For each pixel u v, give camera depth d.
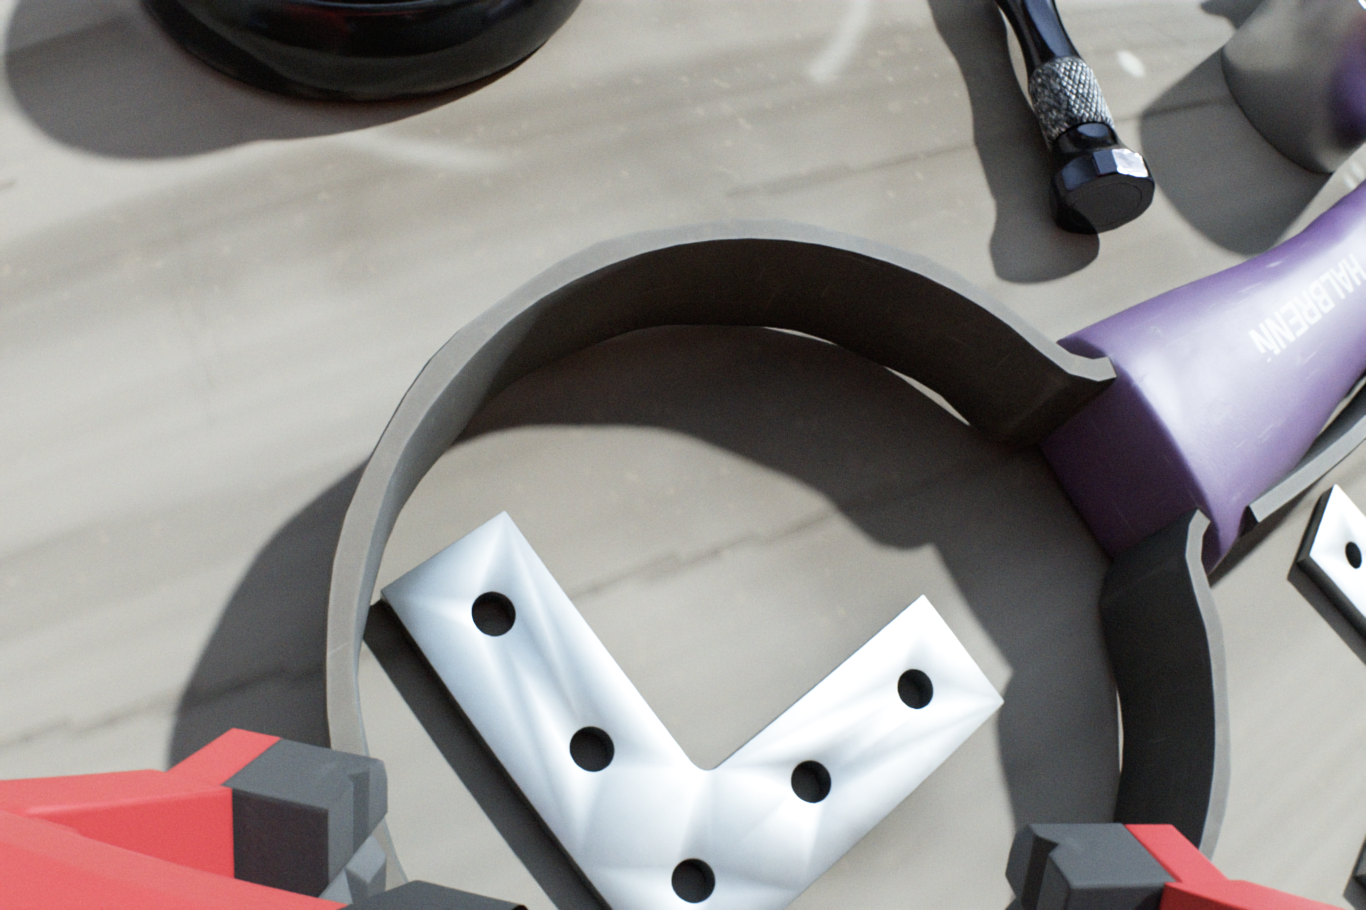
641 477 0.155
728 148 0.184
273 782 0.084
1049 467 0.177
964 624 0.160
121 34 0.160
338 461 0.143
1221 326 0.167
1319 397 0.170
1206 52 0.245
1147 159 0.218
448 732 0.133
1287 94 0.226
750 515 0.158
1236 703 0.169
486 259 0.162
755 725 0.145
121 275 0.144
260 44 0.154
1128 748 0.155
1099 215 0.196
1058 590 0.168
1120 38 0.234
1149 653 0.153
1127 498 0.162
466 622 0.136
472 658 0.134
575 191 0.172
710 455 0.160
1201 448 0.154
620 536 0.151
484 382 0.139
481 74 0.172
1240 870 0.157
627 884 0.128
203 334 0.145
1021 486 0.173
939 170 0.197
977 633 0.160
